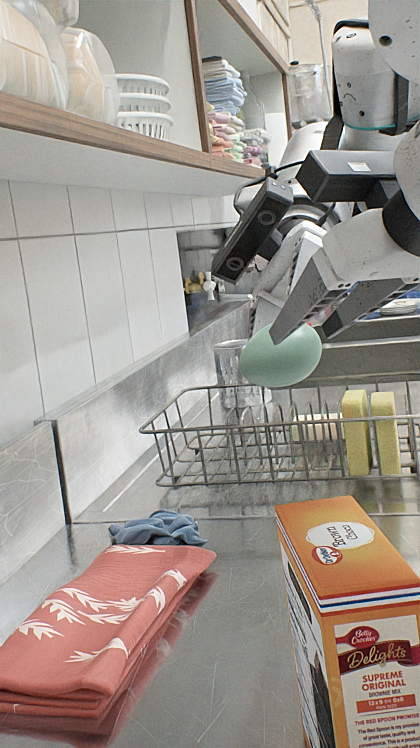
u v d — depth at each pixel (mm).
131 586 889
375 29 422
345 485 1206
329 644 476
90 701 701
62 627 805
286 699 688
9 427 1113
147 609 803
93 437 1285
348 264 565
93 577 917
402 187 522
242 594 883
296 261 757
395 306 3147
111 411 1370
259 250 838
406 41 421
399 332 2992
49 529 1125
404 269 588
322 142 911
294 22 4703
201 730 662
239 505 1174
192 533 1037
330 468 1255
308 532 560
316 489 1203
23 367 1167
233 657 761
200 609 862
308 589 508
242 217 833
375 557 508
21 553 1045
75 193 1415
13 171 1066
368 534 545
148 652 790
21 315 1176
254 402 1799
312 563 510
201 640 799
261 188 808
